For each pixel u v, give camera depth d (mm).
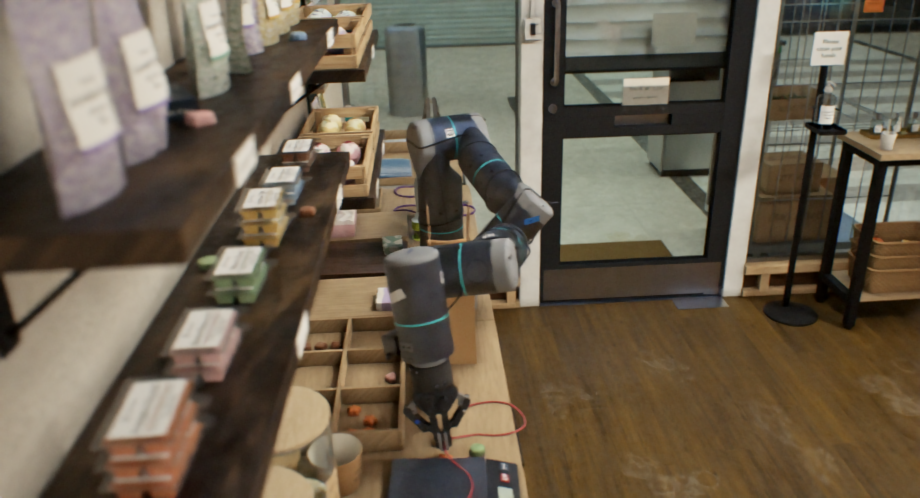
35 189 602
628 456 2761
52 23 523
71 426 753
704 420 2941
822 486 2590
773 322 3611
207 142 713
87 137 539
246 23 1132
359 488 1347
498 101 7896
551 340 3516
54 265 521
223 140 718
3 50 660
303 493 974
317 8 2107
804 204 3503
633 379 3209
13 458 647
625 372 3259
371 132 2046
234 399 814
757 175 3863
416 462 1358
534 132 3459
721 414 2972
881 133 3204
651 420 2951
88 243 516
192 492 683
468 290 1373
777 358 3325
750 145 3540
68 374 752
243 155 693
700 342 3464
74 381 764
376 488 1346
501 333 3586
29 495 670
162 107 678
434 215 2046
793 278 3880
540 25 3233
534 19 3222
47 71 511
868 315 3646
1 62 656
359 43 1802
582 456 2769
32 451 678
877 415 2937
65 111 527
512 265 1355
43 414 701
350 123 2157
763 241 4050
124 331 894
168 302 1023
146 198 575
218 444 745
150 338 937
